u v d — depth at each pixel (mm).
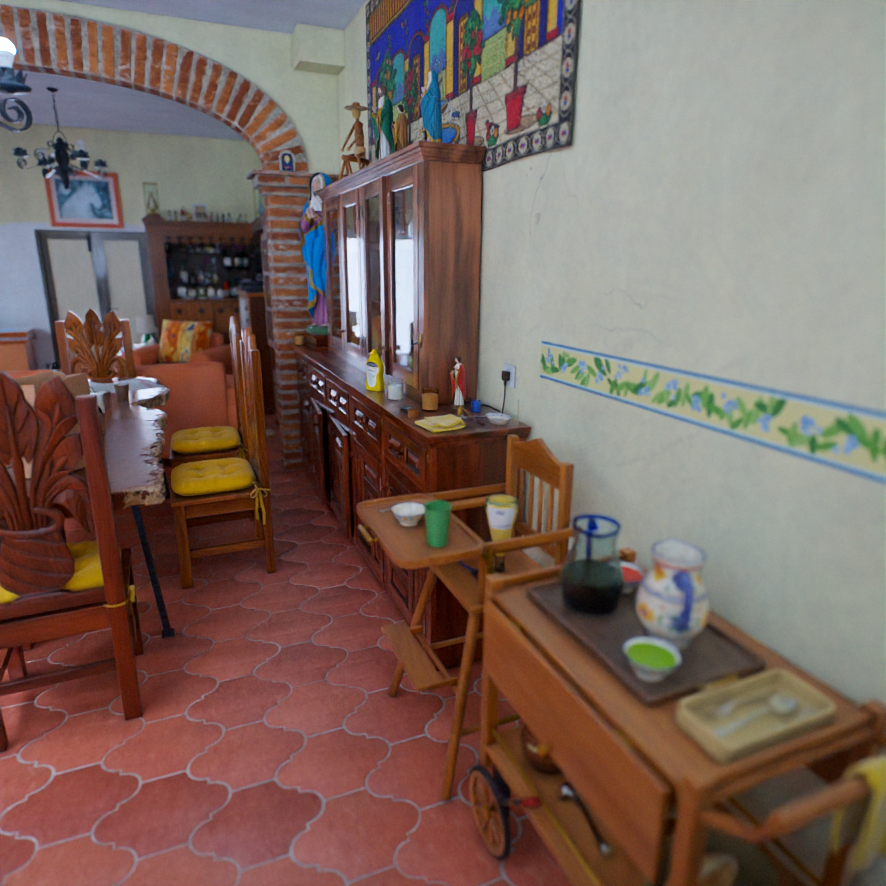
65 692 2324
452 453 2238
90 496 1953
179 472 3131
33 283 7200
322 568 3288
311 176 4114
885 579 1176
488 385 2626
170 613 2854
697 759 1052
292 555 3431
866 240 1147
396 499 2087
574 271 1987
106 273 7485
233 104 4055
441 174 2406
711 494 1551
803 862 1408
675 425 1642
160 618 2813
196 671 2450
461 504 2116
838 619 1271
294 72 4171
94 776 1946
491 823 1677
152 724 2167
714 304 1484
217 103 4021
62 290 7366
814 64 1204
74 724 2164
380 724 2176
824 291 1230
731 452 1481
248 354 3070
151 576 2589
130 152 7241
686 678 1247
